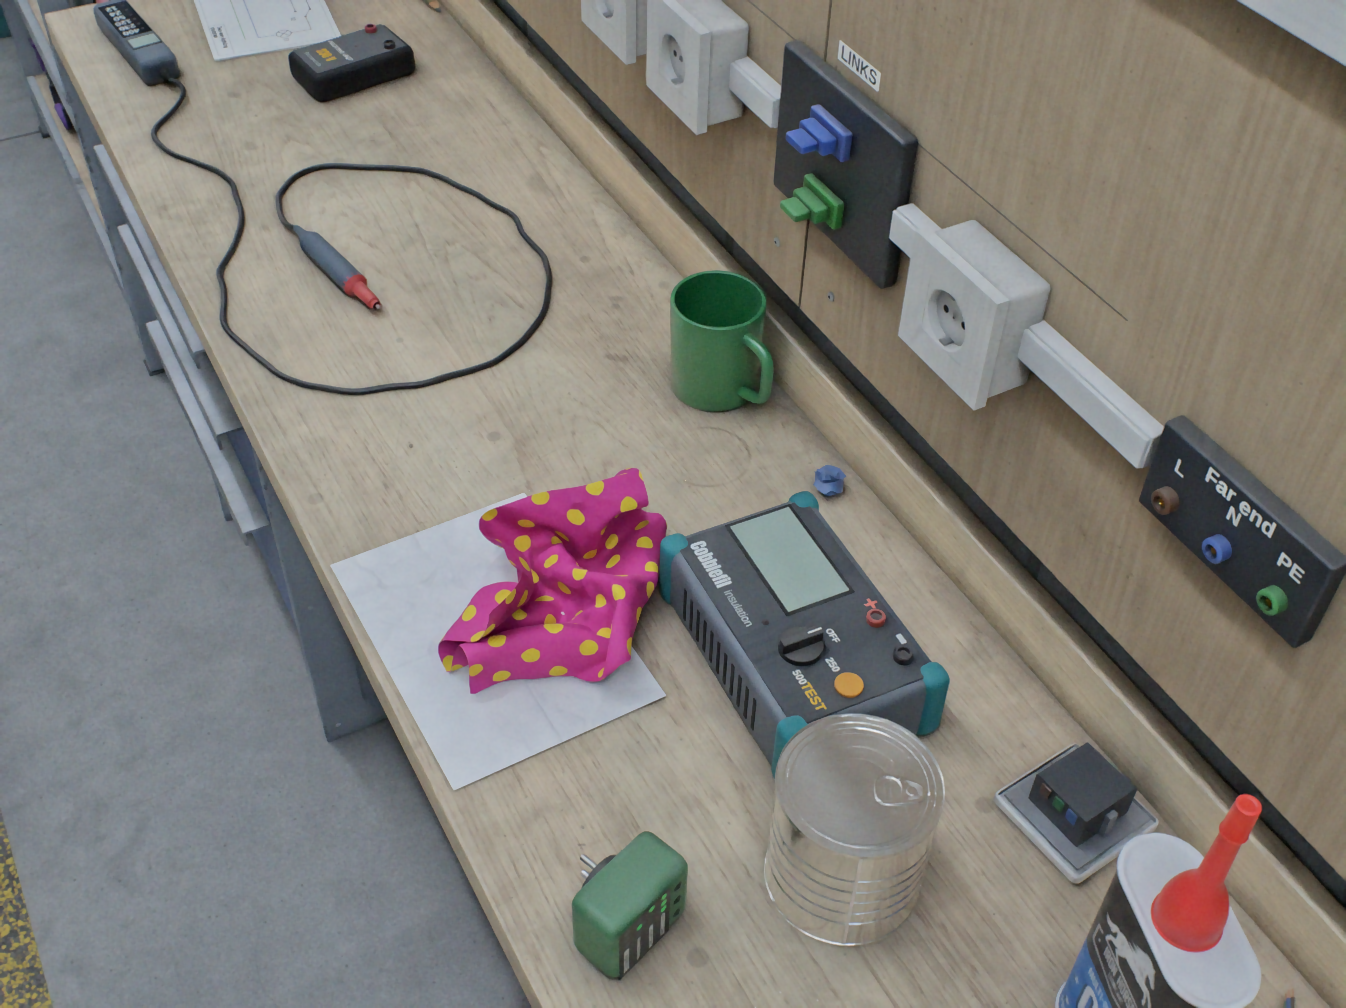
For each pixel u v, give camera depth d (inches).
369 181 60.47
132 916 73.80
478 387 51.71
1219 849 28.60
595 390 51.75
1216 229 29.94
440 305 54.88
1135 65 30.43
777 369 51.79
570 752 41.08
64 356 103.61
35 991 70.91
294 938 73.17
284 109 64.18
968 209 37.21
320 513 47.27
